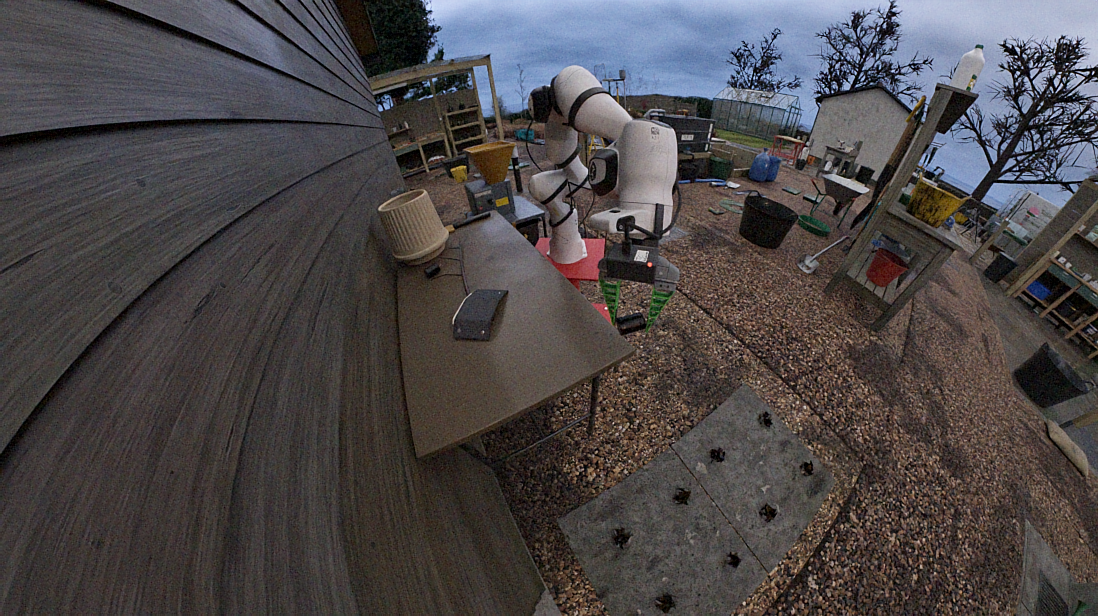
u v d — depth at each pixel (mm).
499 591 408
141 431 55
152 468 54
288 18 281
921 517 482
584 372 507
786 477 820
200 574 51
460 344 585
